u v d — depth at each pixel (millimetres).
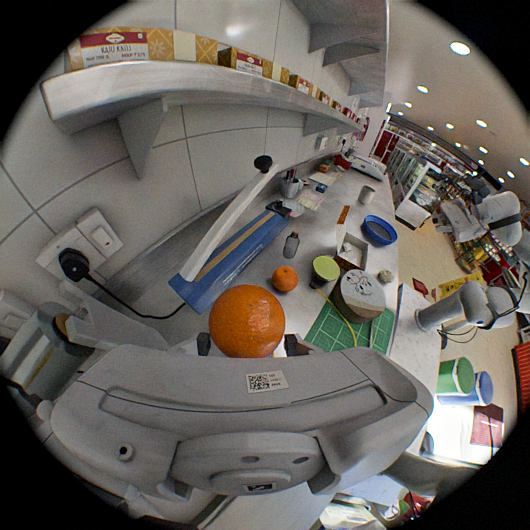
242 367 77
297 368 79
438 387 604
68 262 117
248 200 299
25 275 75
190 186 320
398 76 1296
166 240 324
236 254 359
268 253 458
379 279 442
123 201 202
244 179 475
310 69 348
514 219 127
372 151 3569
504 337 971
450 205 308
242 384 64
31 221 72
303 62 304
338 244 418
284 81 170
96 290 210
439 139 3629
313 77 391
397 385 53
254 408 52
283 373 75
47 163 67
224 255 346
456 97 834
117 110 65
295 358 89
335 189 826
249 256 394
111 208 187
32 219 73
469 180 206
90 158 119
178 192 300
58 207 105
